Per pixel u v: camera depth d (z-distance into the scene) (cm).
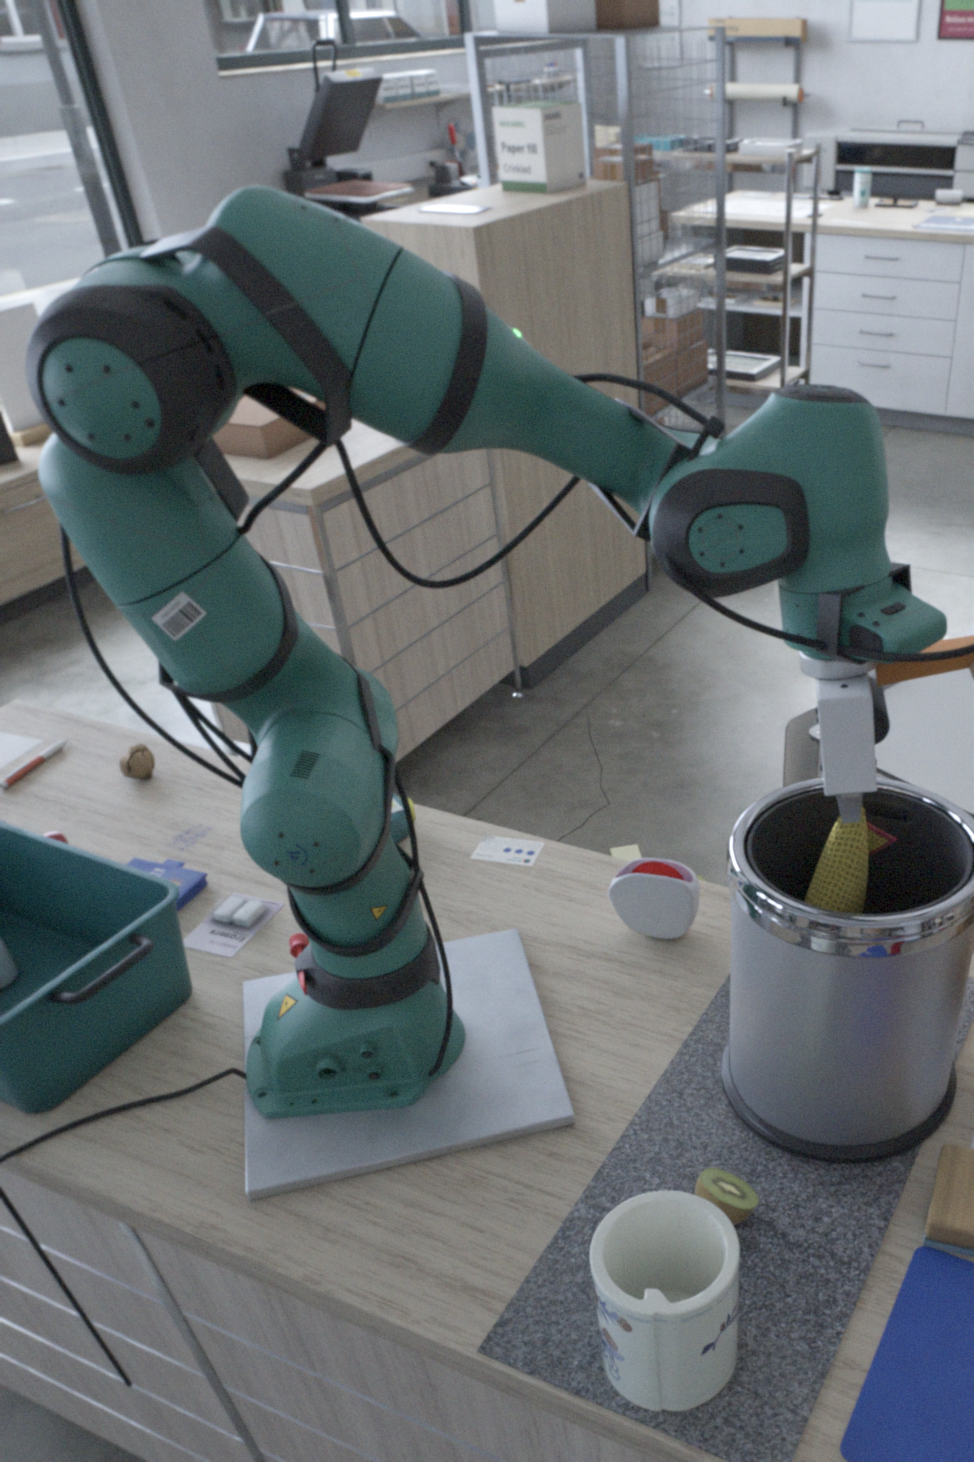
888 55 721.2
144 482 79.6
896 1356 95.4
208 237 69.0
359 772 93.2
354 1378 115.0
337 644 300.0
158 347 68.7
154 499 80.2
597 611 413.1
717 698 381.3
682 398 432.5
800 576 85.0
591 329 360.6
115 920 130.3
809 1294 99.8
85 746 171.9
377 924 104.7
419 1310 99.2
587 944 136.1
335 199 553.2
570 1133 114.1
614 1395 92.9
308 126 537.6
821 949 94.0
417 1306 99.5
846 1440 90.0
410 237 306.5
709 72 767.1
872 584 85.2
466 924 139.2
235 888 145.0
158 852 151.1
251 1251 103.9
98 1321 140.7
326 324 71.3
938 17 698.4
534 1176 110.1
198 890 144.0
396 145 630.3
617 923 139.1
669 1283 97.7
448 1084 117.3
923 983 97.7
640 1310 82.6
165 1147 113.2
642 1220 91.1
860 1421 91.1
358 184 571.8
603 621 419.2
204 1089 119.0
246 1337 121.1
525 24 348.7
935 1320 97.9
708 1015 126.4
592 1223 105.6
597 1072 120.4
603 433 87.5
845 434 79.1
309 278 70.2
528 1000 126.7
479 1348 96.2
